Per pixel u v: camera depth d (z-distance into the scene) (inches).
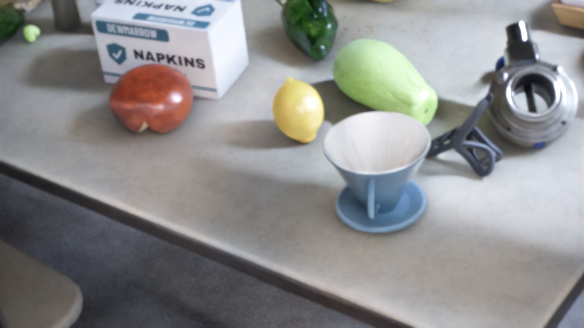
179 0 59.68
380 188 48.15
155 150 56.13
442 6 64.66
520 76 52.36
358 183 48.10
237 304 90.32
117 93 56.23
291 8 61.52
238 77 60.74
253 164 54.45
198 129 57.22
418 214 49.70
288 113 54.05
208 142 56.25
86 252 97.14
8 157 56.90
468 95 57.35
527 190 50.97
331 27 60.95
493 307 45.38
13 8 66.35
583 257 47.18
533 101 52.44
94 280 94.20
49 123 58.94
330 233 49.91
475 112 50.07
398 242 49.01
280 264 48.62
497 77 53.10
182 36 57.65
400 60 55.53
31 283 65.41
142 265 95.12
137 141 56.90
